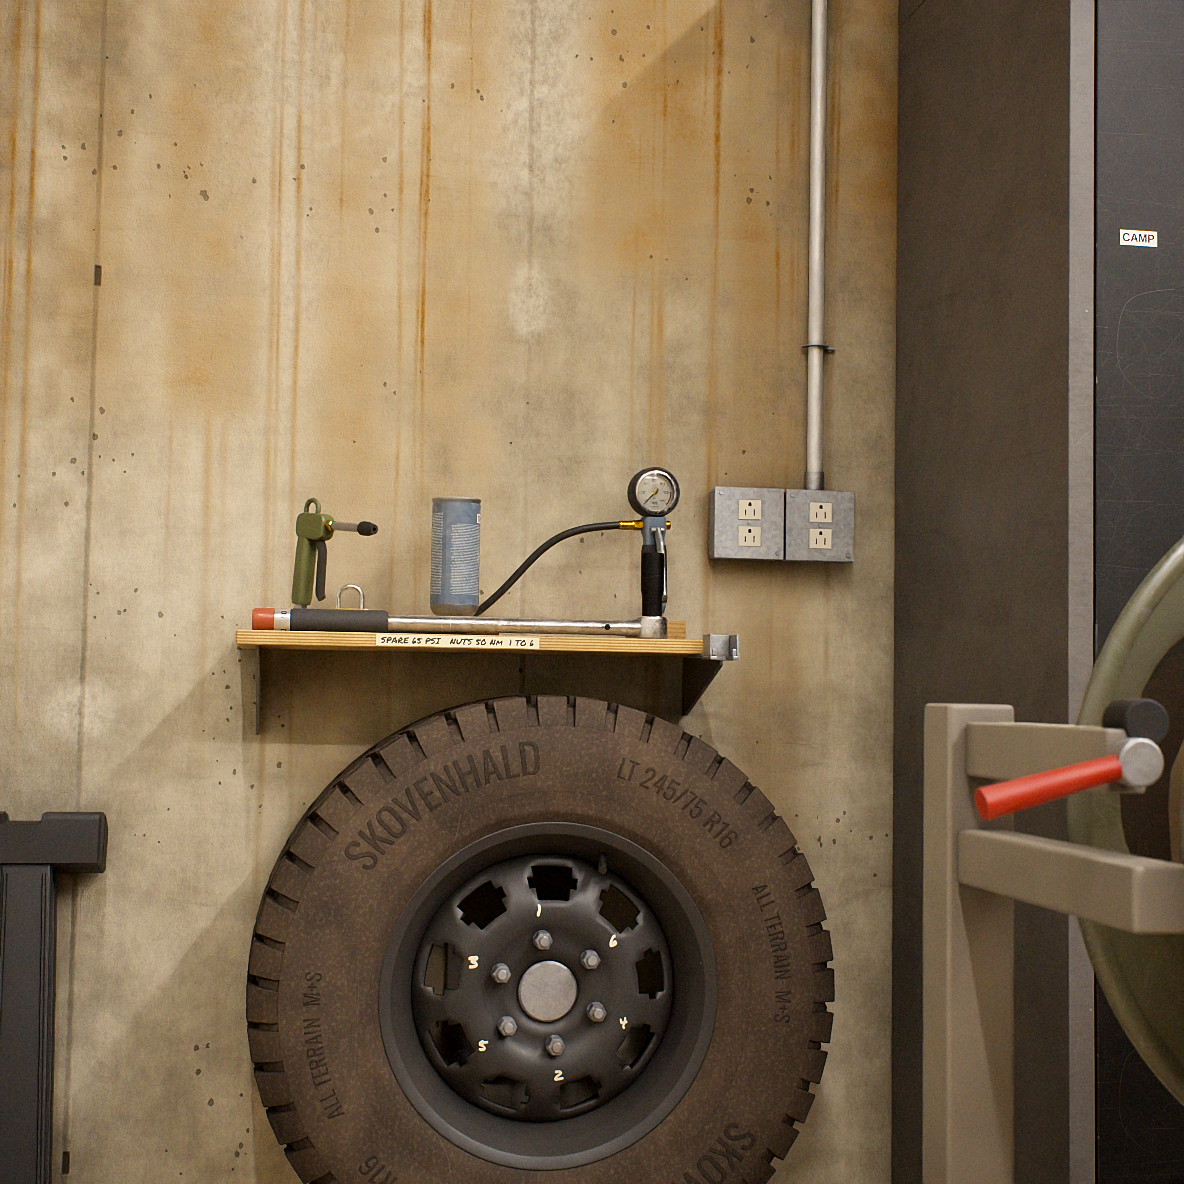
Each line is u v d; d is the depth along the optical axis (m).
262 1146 2.425
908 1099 2.508
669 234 2.604
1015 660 2.184
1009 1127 0.975
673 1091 2.270
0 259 2.430
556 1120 2.296
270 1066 2.174
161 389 2.459
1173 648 2.064
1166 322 2.086
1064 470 2.062
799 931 2.290
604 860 2.280
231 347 2.480
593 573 2.554
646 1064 2.320
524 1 2.585
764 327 2.623
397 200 2.534
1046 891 0.864
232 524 2.466
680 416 2.591
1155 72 2.102
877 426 2.646
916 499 2.540
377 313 2.520
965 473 2.360
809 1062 2.286
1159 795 2.050
